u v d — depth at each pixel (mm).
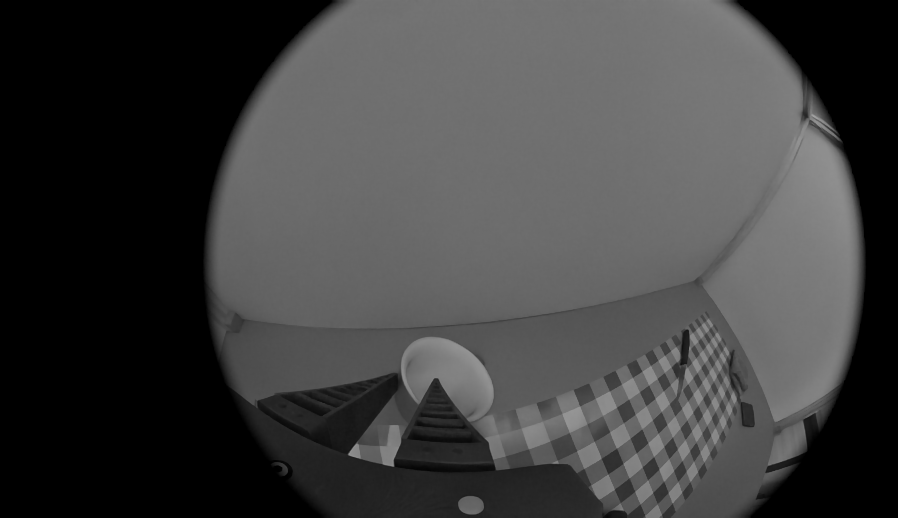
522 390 210
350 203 88
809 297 177
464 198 122
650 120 110
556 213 159
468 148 98
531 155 114
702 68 68
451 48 51
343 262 115
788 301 255
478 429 160
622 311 360
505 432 166
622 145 124
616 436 183
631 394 235
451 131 87
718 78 72
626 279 312
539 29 52
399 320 198
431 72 57
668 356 305
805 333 171
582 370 250
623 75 80
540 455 153
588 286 280
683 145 133
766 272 343
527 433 171
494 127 94
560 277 235
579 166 130
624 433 187
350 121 55
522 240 170
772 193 280
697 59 62
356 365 152
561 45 62
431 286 175
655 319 372
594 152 124
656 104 99
